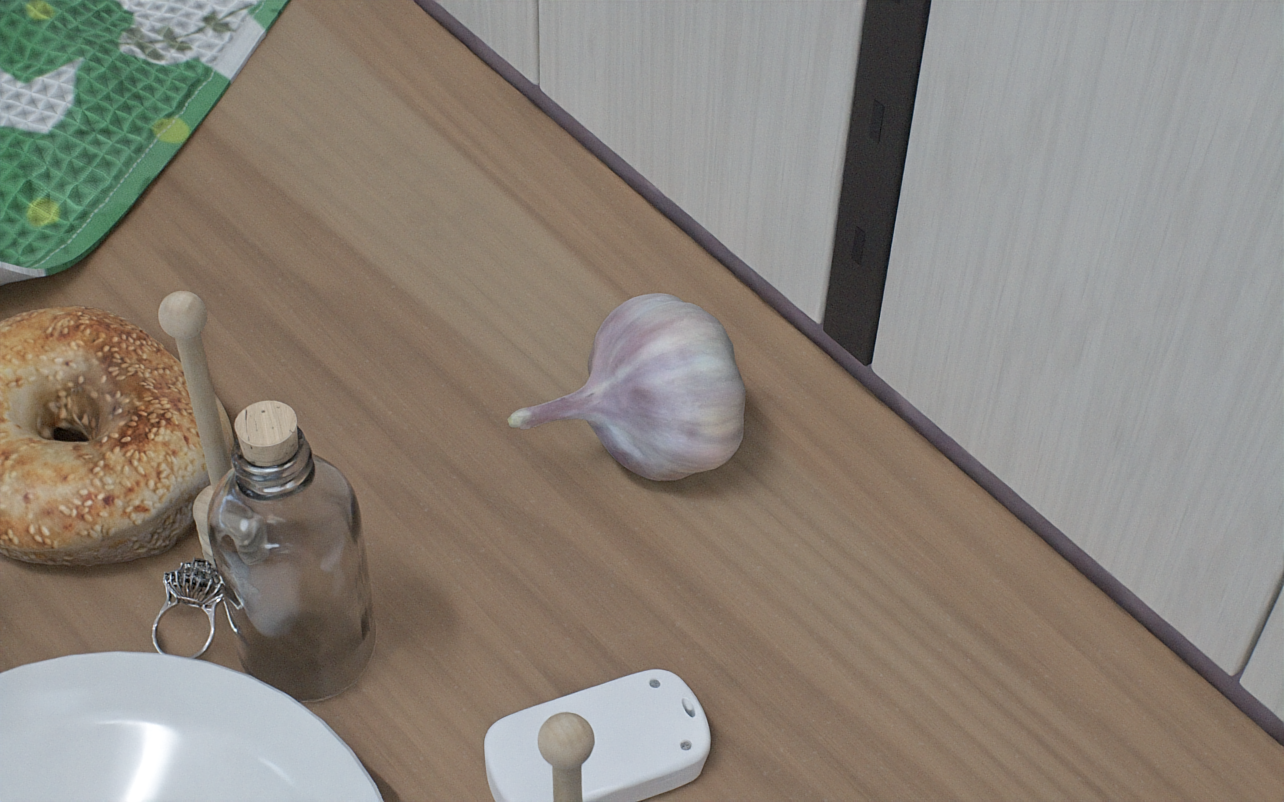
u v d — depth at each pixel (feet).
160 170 2.275
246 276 2.176
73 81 2.305
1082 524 1.904
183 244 2.208
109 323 1.994
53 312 2.001
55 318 1.989
